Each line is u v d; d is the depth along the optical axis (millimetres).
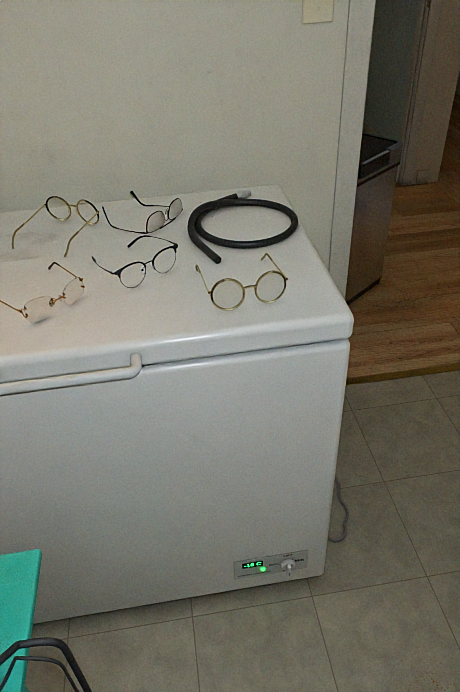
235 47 1224
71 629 1363
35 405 912
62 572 1222
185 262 1048
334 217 1509
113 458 1019
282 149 1382
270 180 1428
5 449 963
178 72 1238
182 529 1190
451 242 2776
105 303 951
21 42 1158
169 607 1395
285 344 907
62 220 1211
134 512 1128
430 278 2526
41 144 1289
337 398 1010
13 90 1211
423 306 2359
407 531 1532
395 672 1256
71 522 1117
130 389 921
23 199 1362
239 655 1299
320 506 1214
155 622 1367
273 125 1342
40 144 1288
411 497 1617
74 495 1067
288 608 1380
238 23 1196
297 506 1201
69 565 1209
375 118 3871
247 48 1229
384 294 2442
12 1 1112
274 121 1337
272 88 1289
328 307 914
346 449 1768
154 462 1043
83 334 884
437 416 1862
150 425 981
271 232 1128
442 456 1730
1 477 1005
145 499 1107
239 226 1155
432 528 1536
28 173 1325
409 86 3049
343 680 1248
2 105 1226
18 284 1012
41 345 867
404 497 1618
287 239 1102
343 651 1296
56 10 1132
